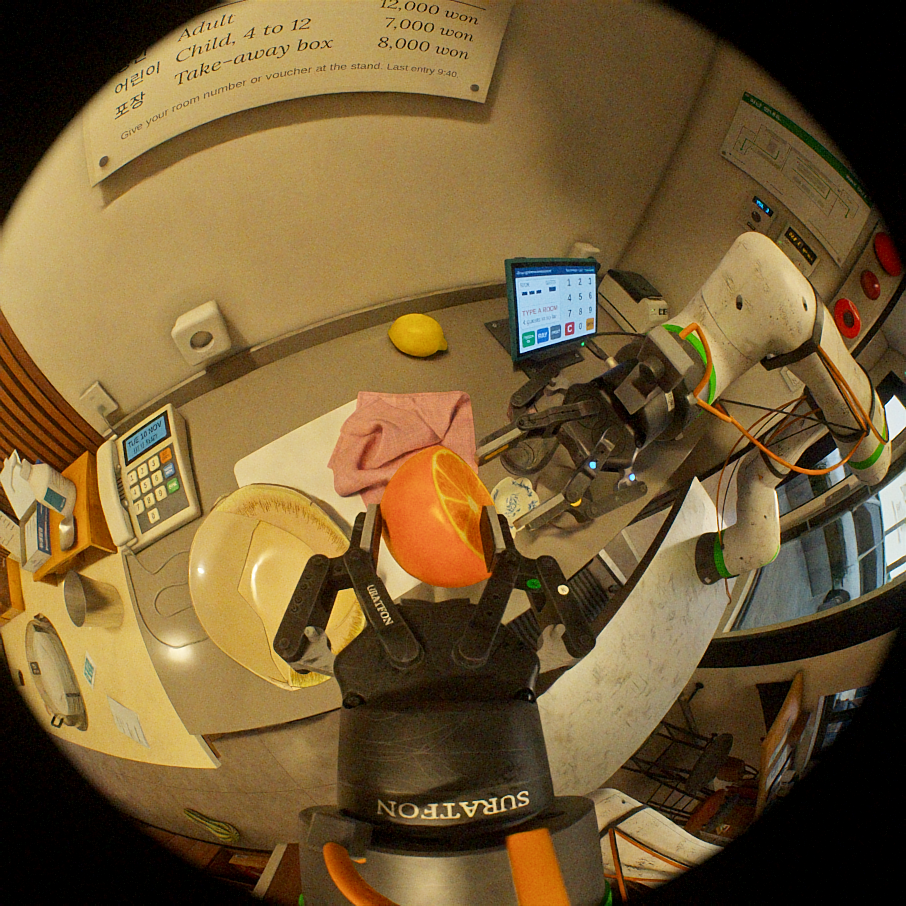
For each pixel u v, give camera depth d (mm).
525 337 493
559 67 158
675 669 429
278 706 245
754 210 257
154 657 212
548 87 204
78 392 216
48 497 151
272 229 296
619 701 396
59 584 175
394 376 509
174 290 264
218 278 303
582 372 594
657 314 637
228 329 385
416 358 535
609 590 1264
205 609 247
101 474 246
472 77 174
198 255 252
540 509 204
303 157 225
